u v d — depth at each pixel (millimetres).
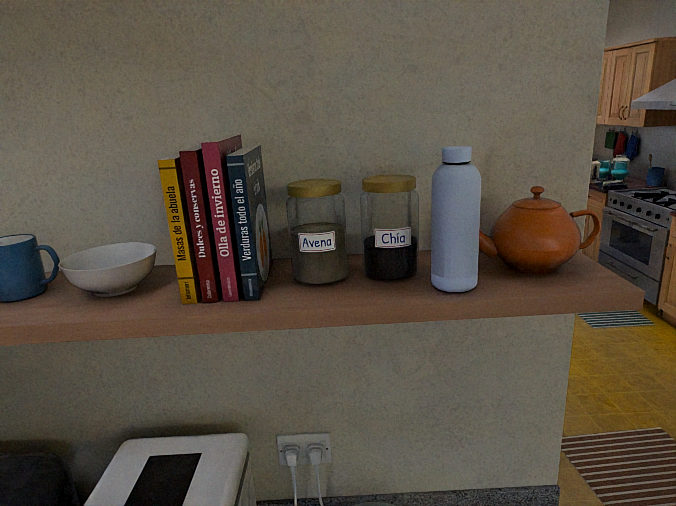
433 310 680
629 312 3980
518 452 1065
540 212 731
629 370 3180
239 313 679
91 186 869
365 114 836
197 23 788
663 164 4556
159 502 789
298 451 1032
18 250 754
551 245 716
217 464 866
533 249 723
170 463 875
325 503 1083
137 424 1029
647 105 3999
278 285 776
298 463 1058
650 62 4168
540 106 836
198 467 862
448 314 682
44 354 974
